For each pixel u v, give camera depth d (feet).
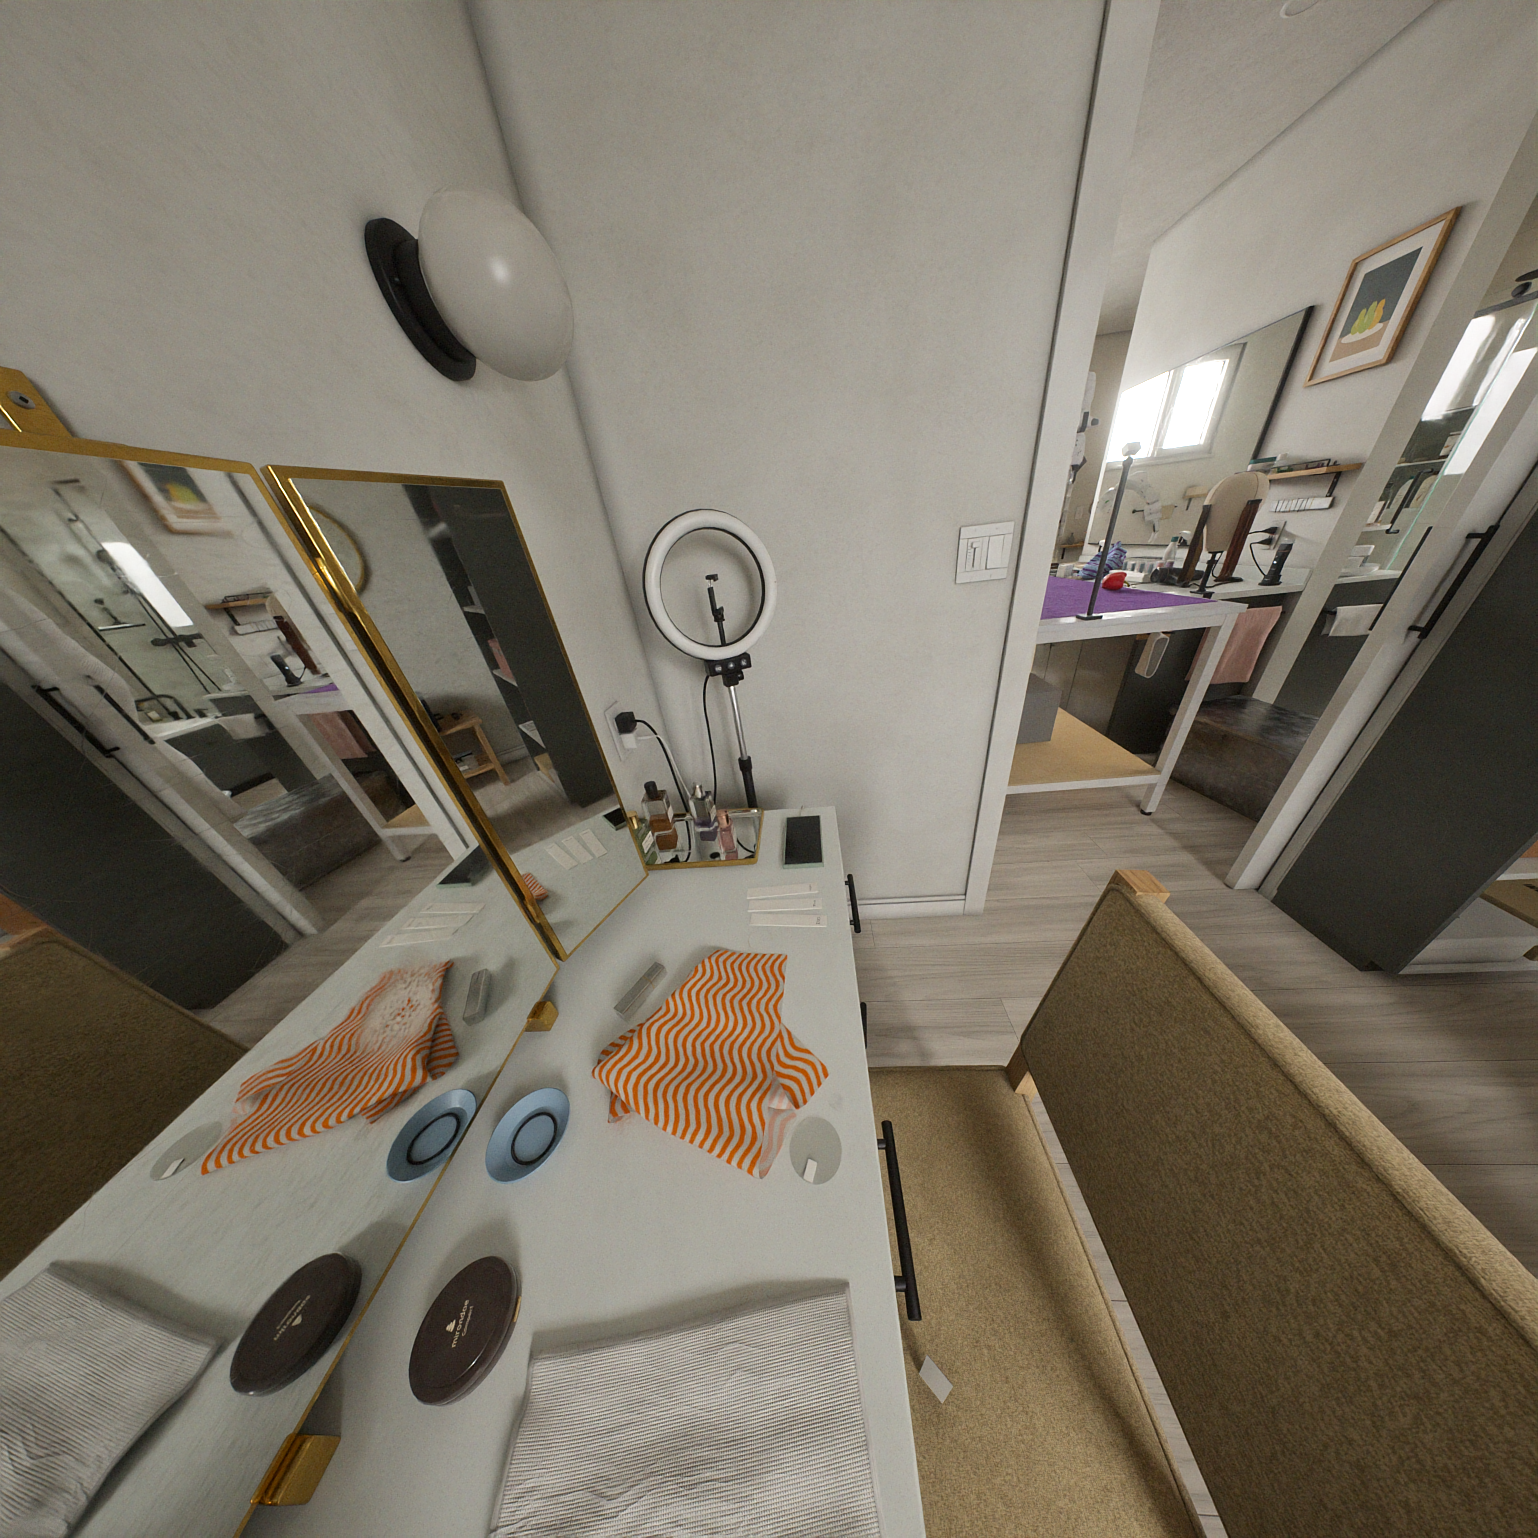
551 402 2.439
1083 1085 1.558
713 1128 1.337
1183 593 6.367
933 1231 1.749
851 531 3.047
